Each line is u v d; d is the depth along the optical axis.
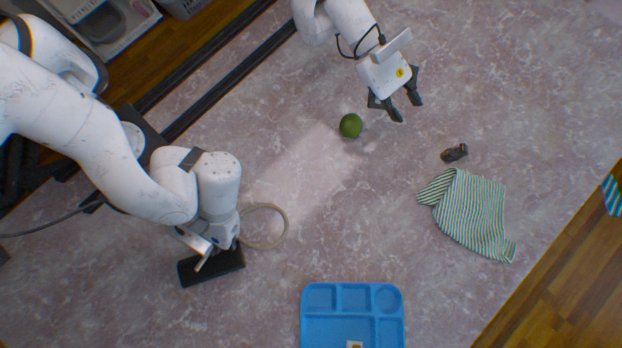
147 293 0.863
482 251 0.872
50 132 0.403
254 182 0.929
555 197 0.921
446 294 0.863
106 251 0.886
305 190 0.924
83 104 0.423
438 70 1.007
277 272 0.875
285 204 0.915
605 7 1.448
